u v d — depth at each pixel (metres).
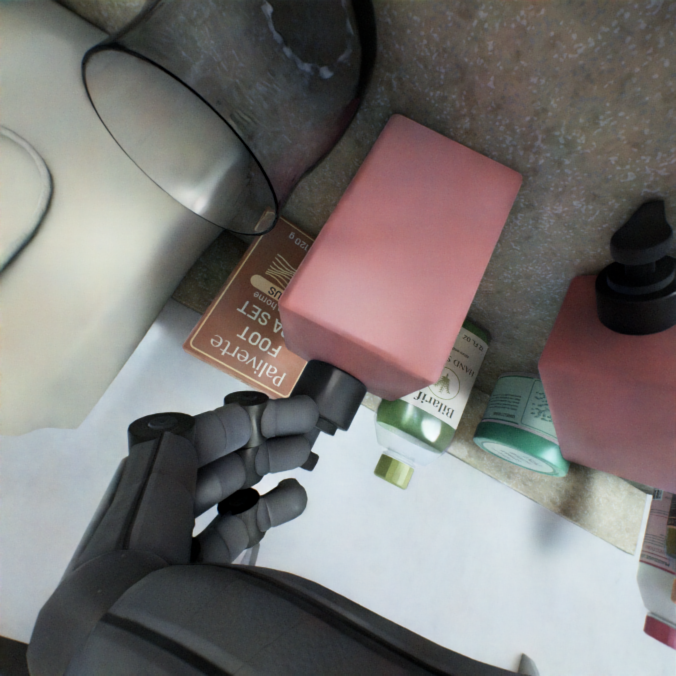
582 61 0.131
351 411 0.166
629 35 0.120
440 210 0.167
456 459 0.479
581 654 0.501
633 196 0.166
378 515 0.432
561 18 0.123
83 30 0.219
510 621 0.471
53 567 0.325
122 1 0.198
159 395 0.373
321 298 0.148
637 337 0.172
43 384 0.190
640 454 0.209
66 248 0.195
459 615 0.449
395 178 0.168
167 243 0.228
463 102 0.163
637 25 0.117
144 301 0.255
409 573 0.435
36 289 0.188
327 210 0.283
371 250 0.157
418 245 0.160
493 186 0.174
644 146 0.146
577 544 0.526
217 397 0.391
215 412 0.081
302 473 0.410
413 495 0.451
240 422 0.084
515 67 0.142
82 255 0.197
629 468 0.228
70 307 0.193
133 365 0.369
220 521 0.091
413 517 0.447
